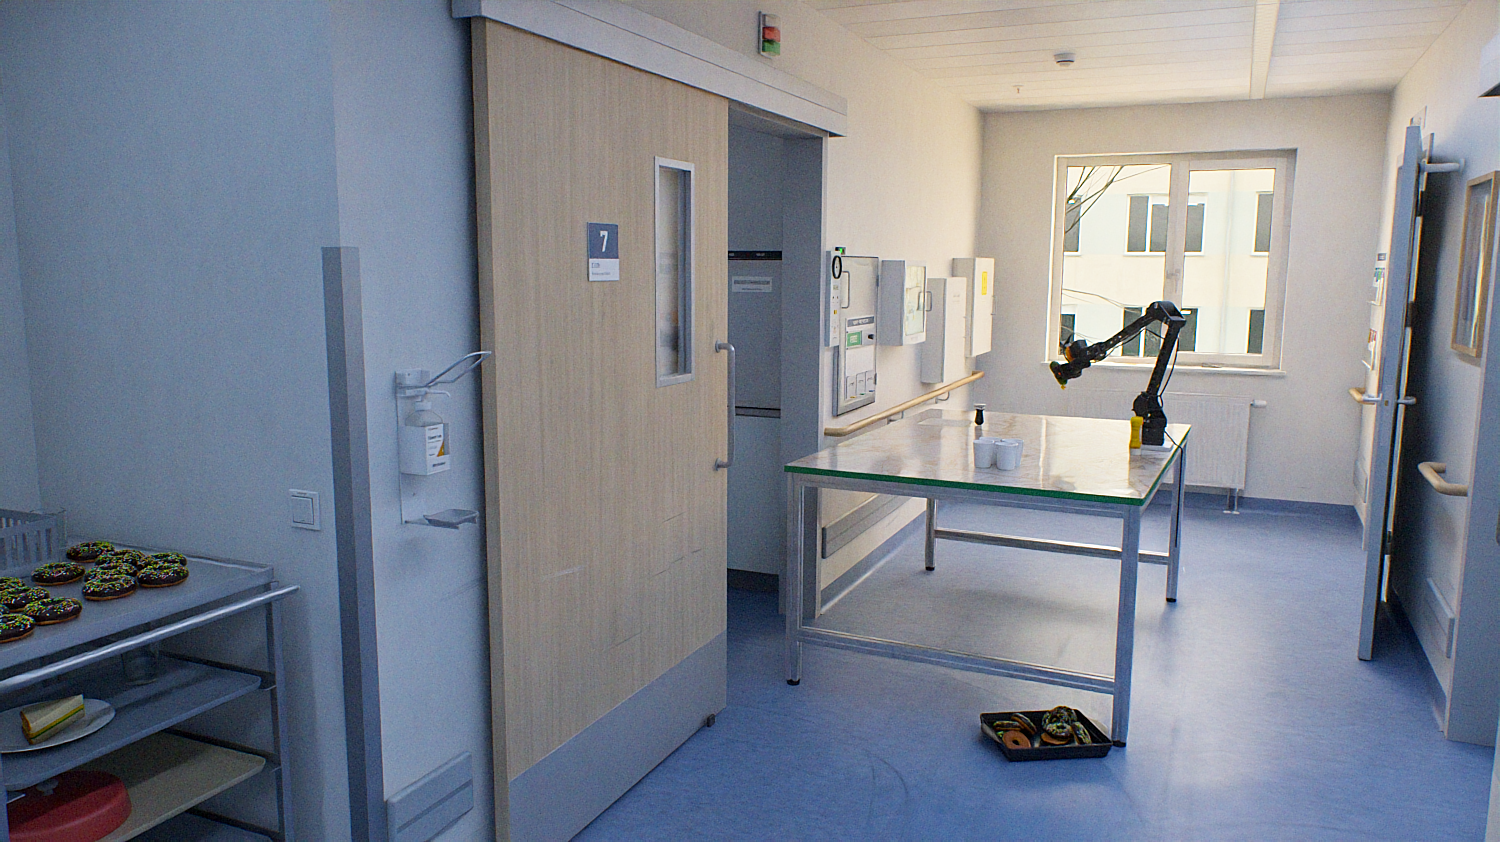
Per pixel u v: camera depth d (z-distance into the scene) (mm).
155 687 2273
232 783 2225
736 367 5133
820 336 4726
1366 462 6374
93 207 2466
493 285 2523
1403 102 5893
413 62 2346
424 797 2499
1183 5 4345
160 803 2154
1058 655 4460
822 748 3590
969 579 5535
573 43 2720
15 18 2488
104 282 2484
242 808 2529
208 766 2313
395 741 2432
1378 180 6561
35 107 2500
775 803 3222
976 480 3741
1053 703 3970
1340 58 5426
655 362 3256
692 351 3468
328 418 2263
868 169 5228
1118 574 5640
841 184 4891
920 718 3832
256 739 2479
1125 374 7293
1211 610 5056
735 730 3725
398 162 2324
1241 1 4274
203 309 2368
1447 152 4502
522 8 2522
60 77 2454
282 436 2322
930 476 3808
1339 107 6593
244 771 2291
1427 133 5036
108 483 2569
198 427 2422
